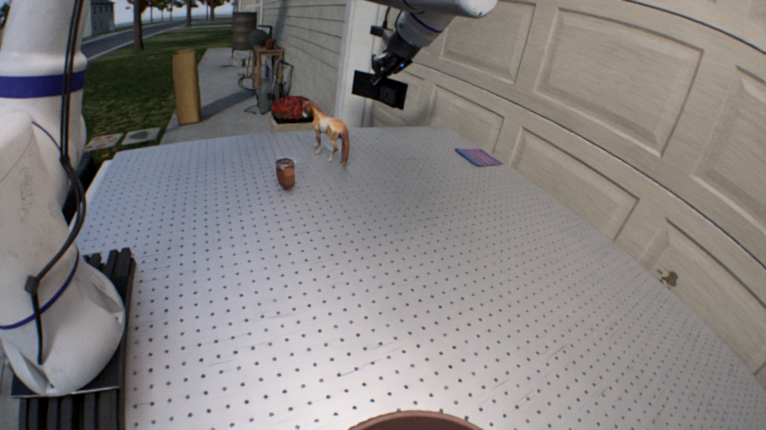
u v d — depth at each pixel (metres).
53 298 0.206
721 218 0.527
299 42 2.963
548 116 0.976
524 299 0.553
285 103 2.082
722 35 0.414
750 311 0.453
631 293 0.607
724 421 0.318
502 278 0.593
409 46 0.644
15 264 0.159
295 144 0.954
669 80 0.588
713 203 0.544
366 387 0.377
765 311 0.412
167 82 4.560
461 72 1.318
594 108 0.819
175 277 0.458
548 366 0.434
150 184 0.659
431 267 0.590
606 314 0.543
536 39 0.937
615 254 0.733
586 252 0.717
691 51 0.510
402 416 0.195
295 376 0.372
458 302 0.526
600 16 0.708
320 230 0.630
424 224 0.703
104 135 2.590
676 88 0.578
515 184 0.973
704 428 0.317
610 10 0.672
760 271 0.431
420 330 0.467
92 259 0.392
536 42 0.941
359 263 0.568
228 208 0.635
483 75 1.205
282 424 0.316
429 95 1.560
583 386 0.405
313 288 0.502
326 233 0.623
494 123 1.211
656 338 0.497
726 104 0.466
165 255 0.491
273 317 0.441
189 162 0.773
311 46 2.578
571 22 0.802
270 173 0.783
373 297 0.508
